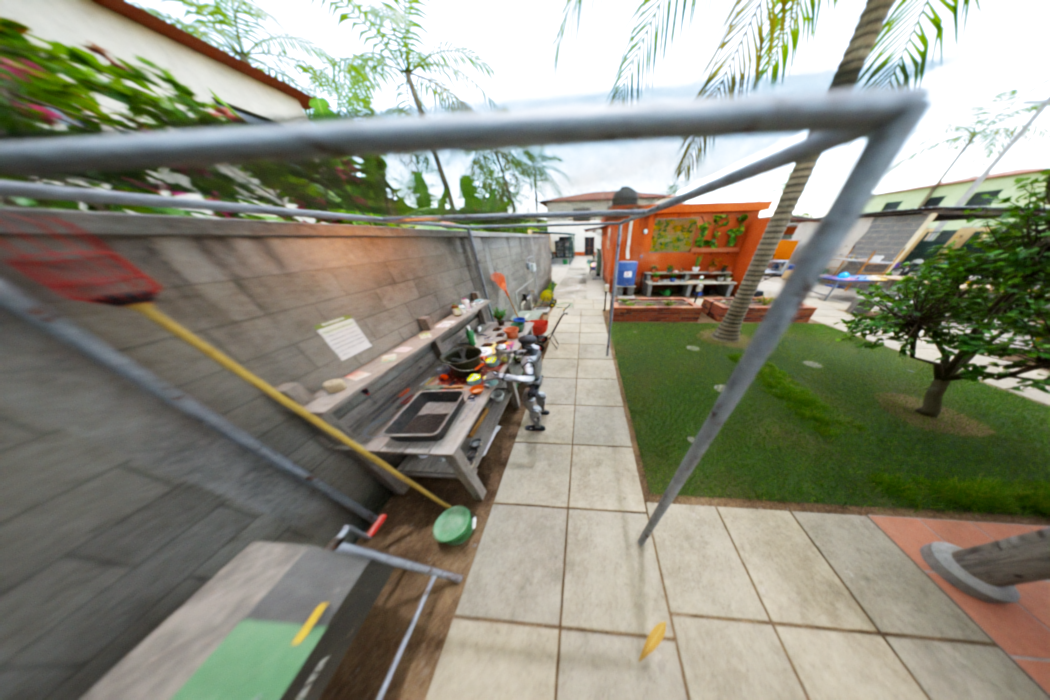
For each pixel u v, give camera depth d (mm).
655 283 6817
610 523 1519
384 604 1203
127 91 890
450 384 1796
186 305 817
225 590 661
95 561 671
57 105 1562
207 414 817
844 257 8067
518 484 1772
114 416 695
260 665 578
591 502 1641
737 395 554
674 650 1049
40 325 569
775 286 8154
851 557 1335
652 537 1446
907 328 2032
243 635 591
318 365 1226
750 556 1349
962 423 2237
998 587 1144
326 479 1275
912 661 1009
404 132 299
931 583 1231
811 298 6581
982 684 955
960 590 1204
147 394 747
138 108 907
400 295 1763
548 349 3905
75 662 647
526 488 1742
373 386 1550
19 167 361
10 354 567
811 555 1347
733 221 6339
